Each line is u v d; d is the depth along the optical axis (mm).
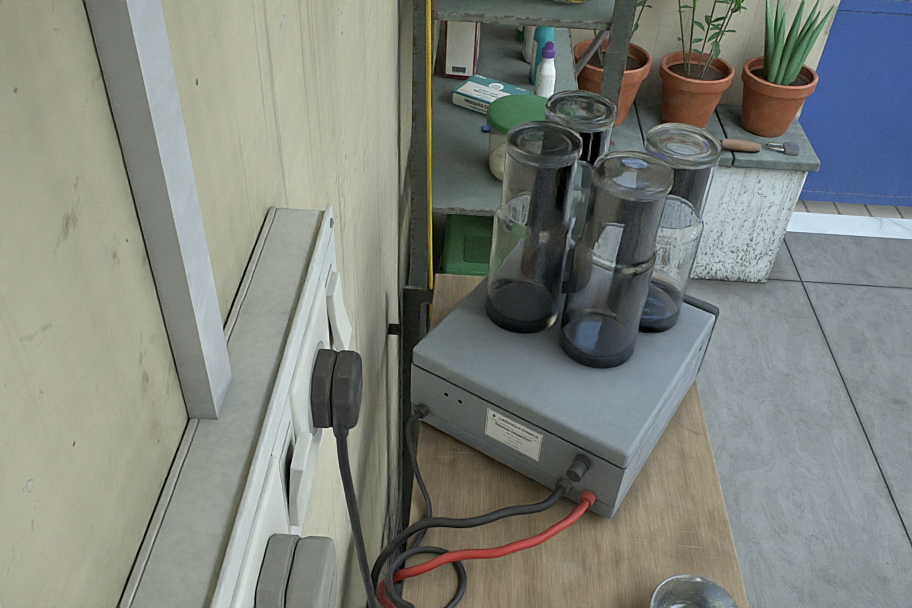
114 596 286
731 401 2199
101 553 273
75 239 240
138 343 293
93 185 249
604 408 889
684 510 945
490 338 963
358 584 1120
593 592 863
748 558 1843
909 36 2480
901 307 2523
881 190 2833
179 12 311
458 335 964
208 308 329
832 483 2009
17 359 213
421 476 965
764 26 2348
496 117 1351
